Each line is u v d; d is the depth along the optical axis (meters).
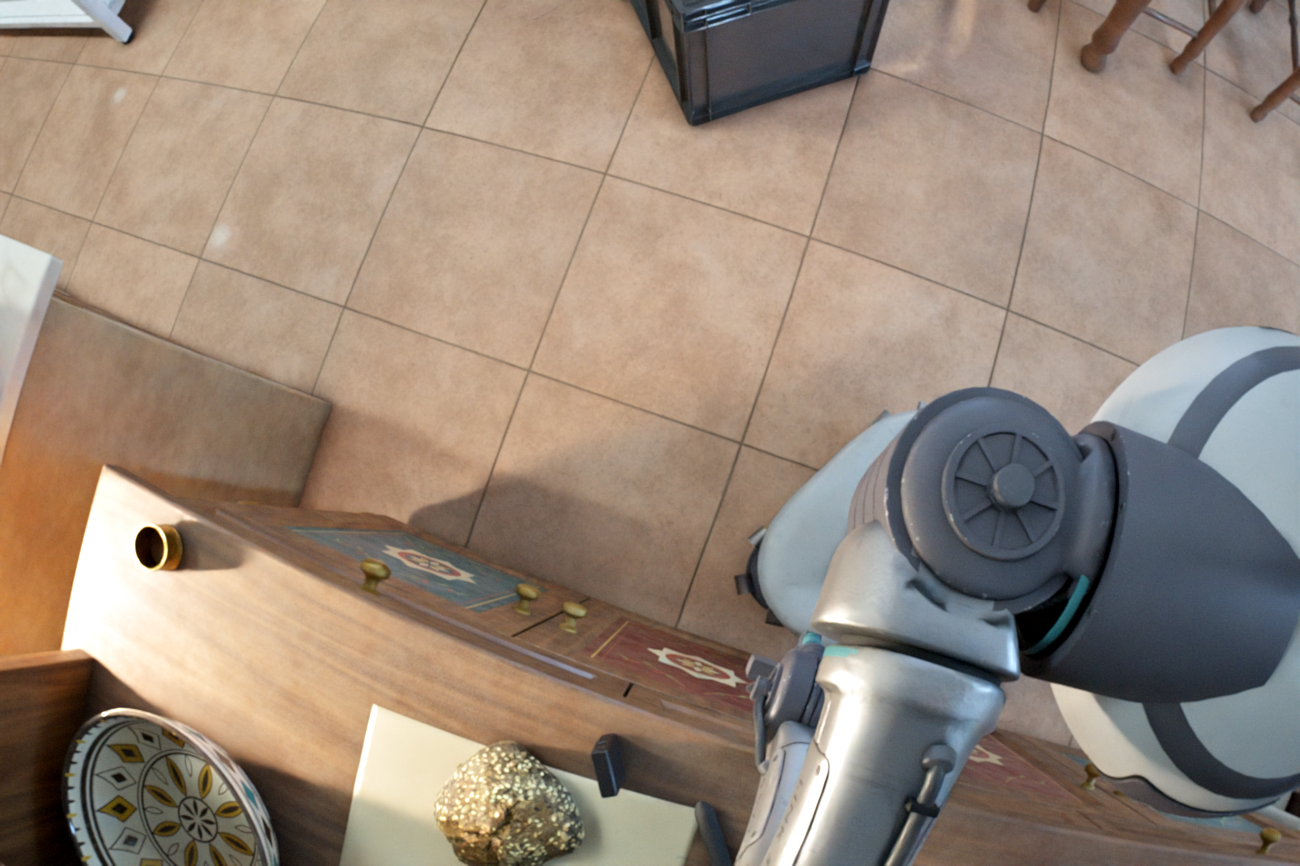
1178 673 0.276
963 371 1.525
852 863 0.276
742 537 1.524
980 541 0.282
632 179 1.630
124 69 1.816
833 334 1.556
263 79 1.753
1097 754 0.336
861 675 0.290
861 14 1.390
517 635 0.907
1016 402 0.306
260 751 0.669
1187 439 0.308
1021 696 1.434
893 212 1.576
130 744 0.648
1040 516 0.285
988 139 1.578
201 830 0.652
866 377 1.541
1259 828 0.860
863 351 1.547
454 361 1.614
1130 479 0.281
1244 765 0.277
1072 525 0.287
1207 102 1.544
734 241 1.596
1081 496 0.290
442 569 1.183
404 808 0.652
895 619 0.287
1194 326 1.488
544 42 1.691
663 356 1.579
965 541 0.284
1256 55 1.546
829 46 1.481
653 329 1.587
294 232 1.686
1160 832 0.737
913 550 0.296
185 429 1.156
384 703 0.665
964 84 1.598
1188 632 0.269
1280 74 1.534
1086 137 1.560
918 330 1.543
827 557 1.252
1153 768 0.306
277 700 0.674
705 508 1.536
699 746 0.639
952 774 0.280
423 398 1.611
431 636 0.669
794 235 1.587
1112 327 1.506
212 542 0.697
